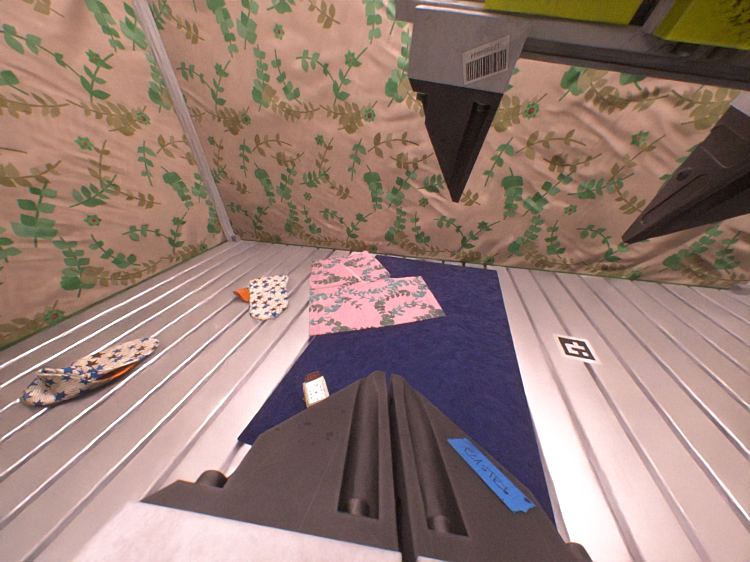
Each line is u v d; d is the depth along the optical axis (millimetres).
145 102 516
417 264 607
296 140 559
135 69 493
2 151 357
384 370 334
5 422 280
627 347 371
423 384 315
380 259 634
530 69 401
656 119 396
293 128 546
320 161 571
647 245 497
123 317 444
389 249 654
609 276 549
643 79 376
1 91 350
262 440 51
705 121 383
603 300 478
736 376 325
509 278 551
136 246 532
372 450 59
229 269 602
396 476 56
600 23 80
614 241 508
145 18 485
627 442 257
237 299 489
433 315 432
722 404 292
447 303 466
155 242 567
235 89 532
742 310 445
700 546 194
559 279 552
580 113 414
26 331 399
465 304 462
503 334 392
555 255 553
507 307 459
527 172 480
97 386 311
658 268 515
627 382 319
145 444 266
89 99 436
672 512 218
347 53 449
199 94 557
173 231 603
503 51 85
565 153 449
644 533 198
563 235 526
